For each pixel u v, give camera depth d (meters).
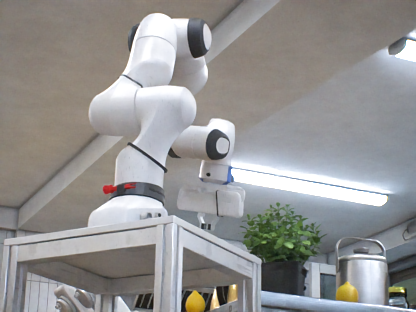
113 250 2.050
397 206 8.249
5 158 7.368
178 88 2.318
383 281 2.875
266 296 2.590
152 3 5.108
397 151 7.040
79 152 7.210
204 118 6.069
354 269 2.872
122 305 4.779
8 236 8.522
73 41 5.536
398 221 8.653
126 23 5.321
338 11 4.766
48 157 7.326
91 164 6.907
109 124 2.336
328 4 4.705
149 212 2.181
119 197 2.222
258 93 5.697
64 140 6.989
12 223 8.498
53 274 2.268
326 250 9.623
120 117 2.323
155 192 2.250
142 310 7.824
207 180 2.943
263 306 2.584
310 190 7.703
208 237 2.102
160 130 2.288
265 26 4.927
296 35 5.010
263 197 8.105
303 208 8.362
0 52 5.689
